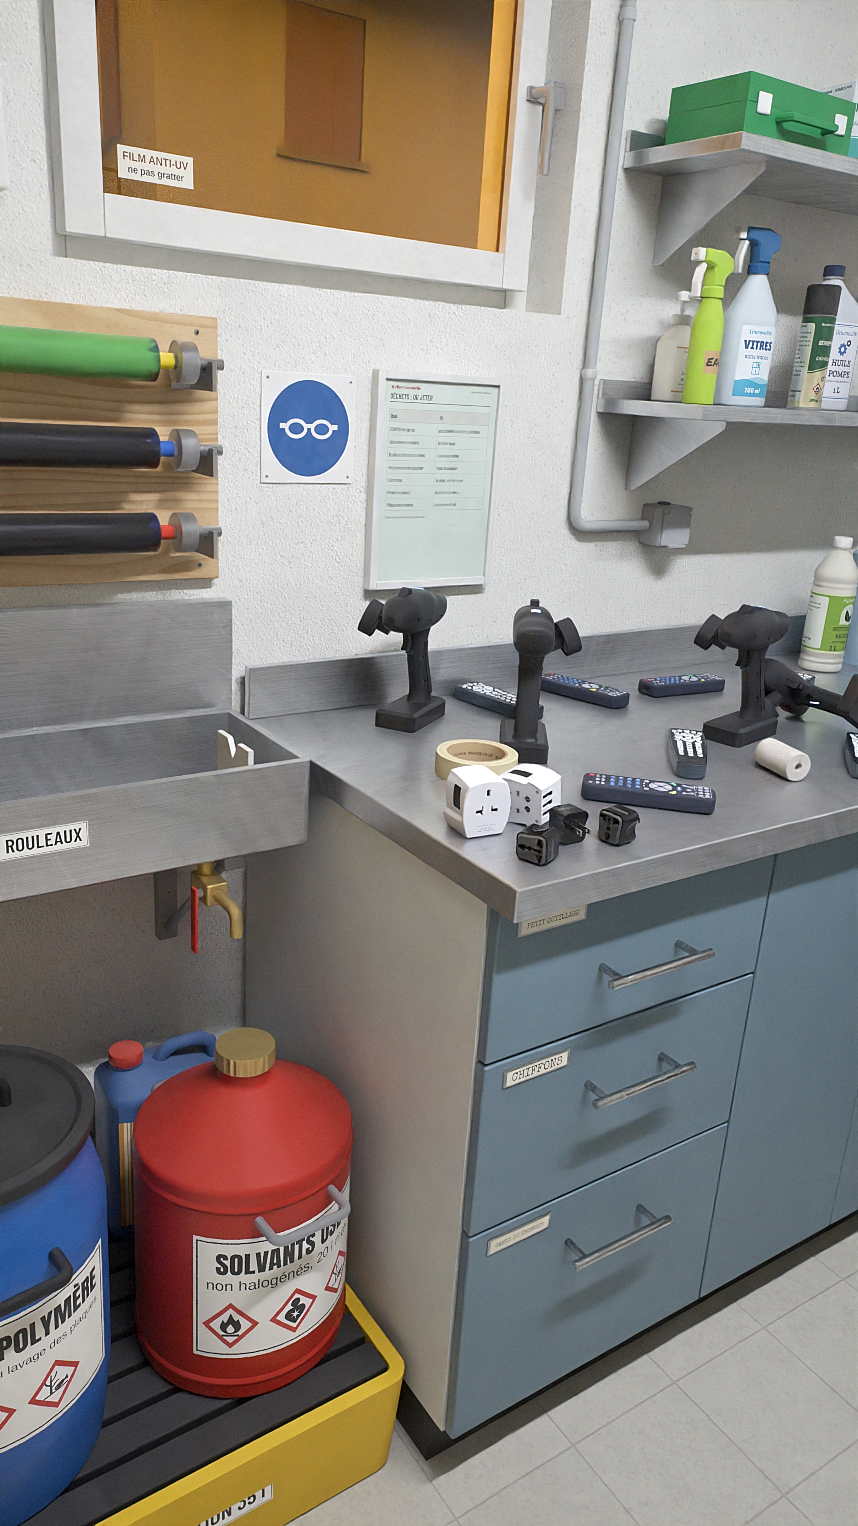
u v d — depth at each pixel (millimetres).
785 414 1788
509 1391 1481
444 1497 1481
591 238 1765
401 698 1710
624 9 1653
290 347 1543
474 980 1248
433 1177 1385
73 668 1480
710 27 1769
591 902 1220
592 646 1995
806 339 1862
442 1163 1362
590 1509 1479
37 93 1285
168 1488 1302
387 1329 1548
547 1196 1398
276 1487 1391
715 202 1725
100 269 1377
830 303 1837
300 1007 1646
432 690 1823
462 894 1245
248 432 1546
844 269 1931
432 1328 1440
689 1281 1658
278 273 1594
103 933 1660
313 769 1496
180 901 1717
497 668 1887
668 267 1869
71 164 1370
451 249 1690
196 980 1779
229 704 1626
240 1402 1424
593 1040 1353
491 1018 1238
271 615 1653
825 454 2236
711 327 1728
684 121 1693
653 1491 1508
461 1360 1401
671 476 2020
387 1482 1495
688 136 1690
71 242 1433
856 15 1928
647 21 1702
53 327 1351
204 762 1619
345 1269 1519
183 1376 1409
